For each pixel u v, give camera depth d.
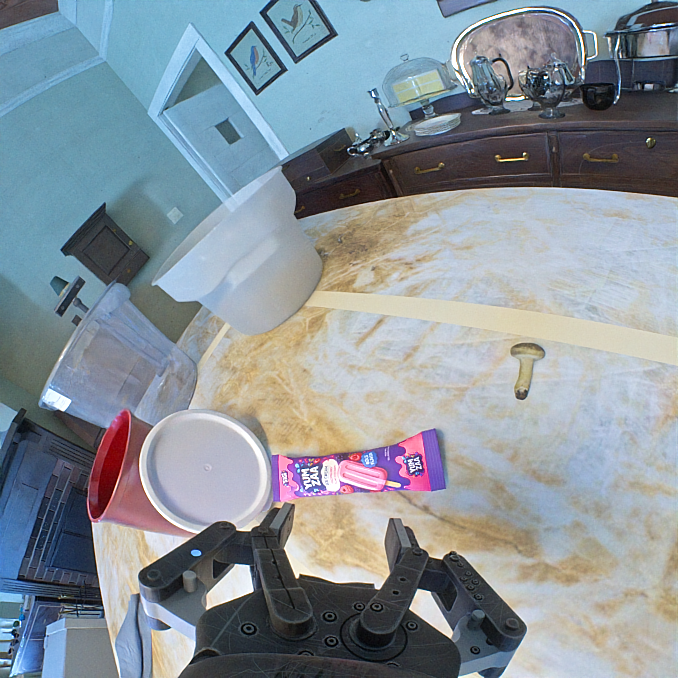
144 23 0.605
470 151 0.615
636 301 0.183
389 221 0.536
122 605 0.248
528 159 0.533
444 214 0.457
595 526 0.116
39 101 0.611
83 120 0.926
